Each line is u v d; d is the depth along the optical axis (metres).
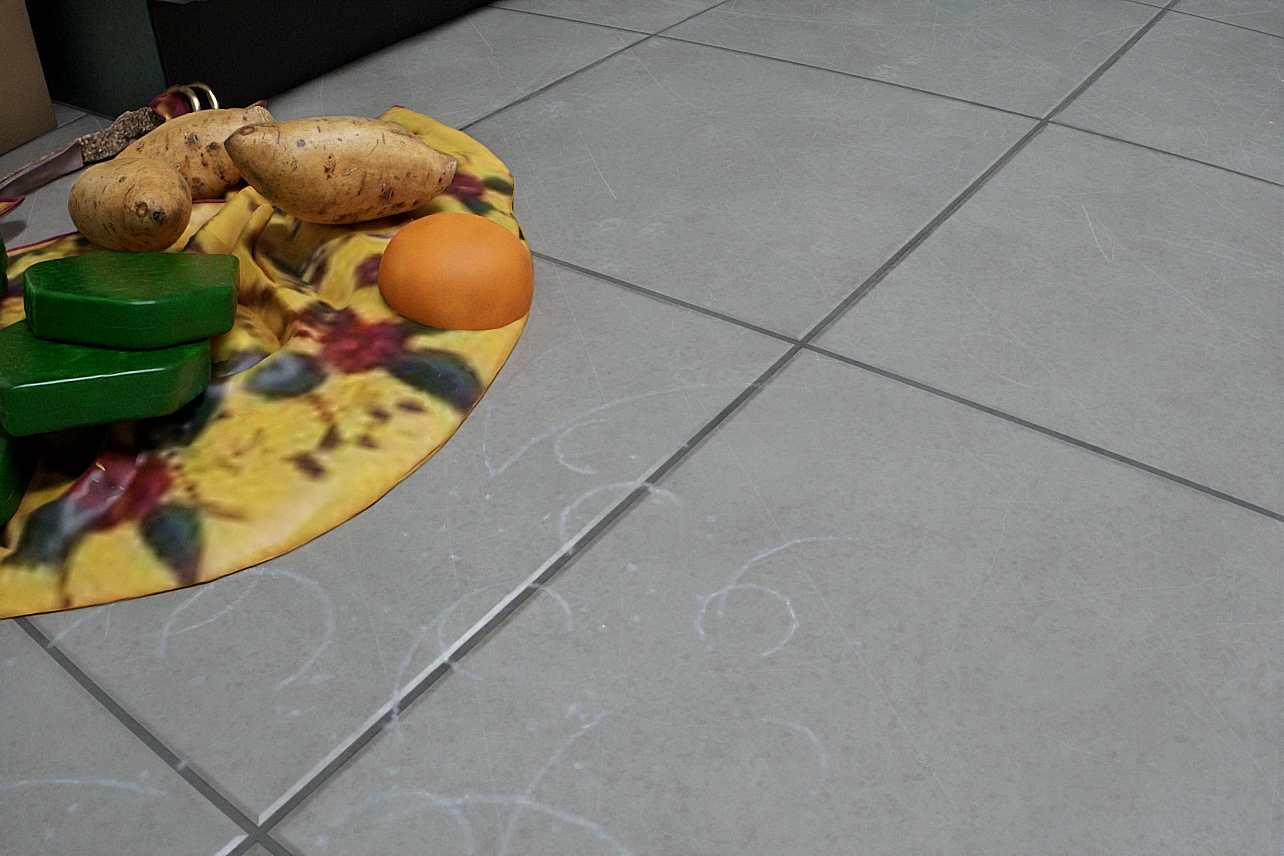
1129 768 0.322
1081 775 0.322
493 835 0.319
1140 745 0.328
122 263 0.486
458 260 0.502
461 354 0.496
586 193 0.634
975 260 0.558
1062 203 0.604
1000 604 0.379
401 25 0.863
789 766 0.333
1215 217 0.588
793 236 0.584
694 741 0.342
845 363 0.493
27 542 0.405
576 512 0.427
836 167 0.647
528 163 0.670
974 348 0.498
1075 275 0.544
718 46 0.816
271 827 0.322
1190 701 0.340
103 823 0.322
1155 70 0.764
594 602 0.390
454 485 0.442
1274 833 0.298
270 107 0.776
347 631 0.384
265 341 0.507
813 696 0.353
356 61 0.839
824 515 0.419
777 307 0.531
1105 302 0.523
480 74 0.796
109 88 0.773
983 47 0.801
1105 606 0.374
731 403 0.475
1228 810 0.307
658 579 0.397
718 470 0.442
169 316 0.441
